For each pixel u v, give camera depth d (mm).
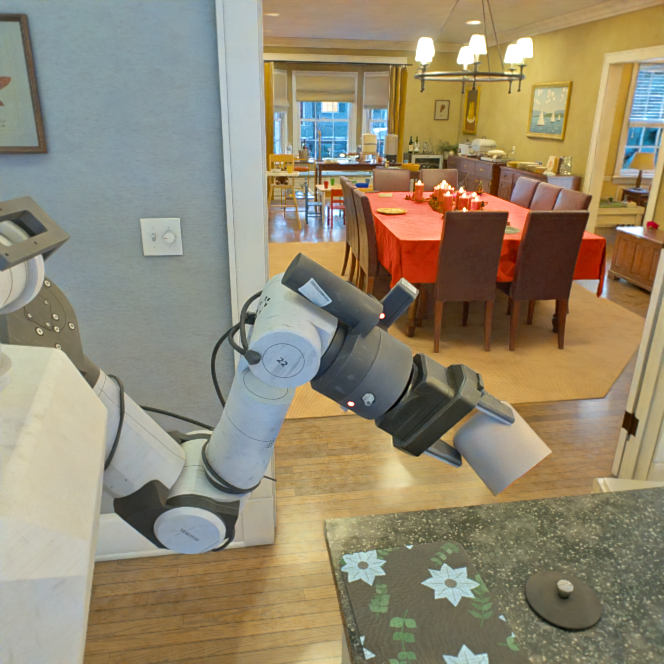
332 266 6125
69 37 1514
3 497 283
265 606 1920
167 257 1766
